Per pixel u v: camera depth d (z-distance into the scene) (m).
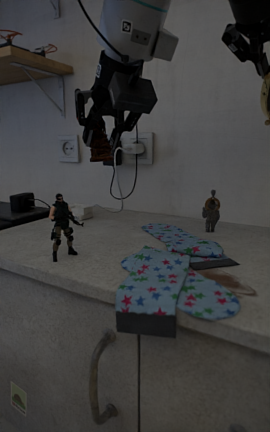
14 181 1.070
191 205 0.740
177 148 0.728
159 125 0.739
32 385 0.534
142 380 0.392
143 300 0.346
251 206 0.667
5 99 1.005
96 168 0.868
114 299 0.371
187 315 0.321
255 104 0.619
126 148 0.712
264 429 0.316
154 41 0.454
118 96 0.435
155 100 0.457
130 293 0.357
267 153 0.627
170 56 0.473
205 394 0.345
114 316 0.393
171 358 0.359
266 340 0.282
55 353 0.478
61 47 0.842
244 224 0.675
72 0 0.792
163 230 0.619
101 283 0.387
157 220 0.715
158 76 0.714
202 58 0.654
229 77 0.634
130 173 0.812
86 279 0.399
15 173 1.058
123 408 0.422
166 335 0.326
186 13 0.652
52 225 0.673
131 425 0.421
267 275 0.408
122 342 0.396
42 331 0.484
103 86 0.496
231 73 0.631
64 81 0.861
